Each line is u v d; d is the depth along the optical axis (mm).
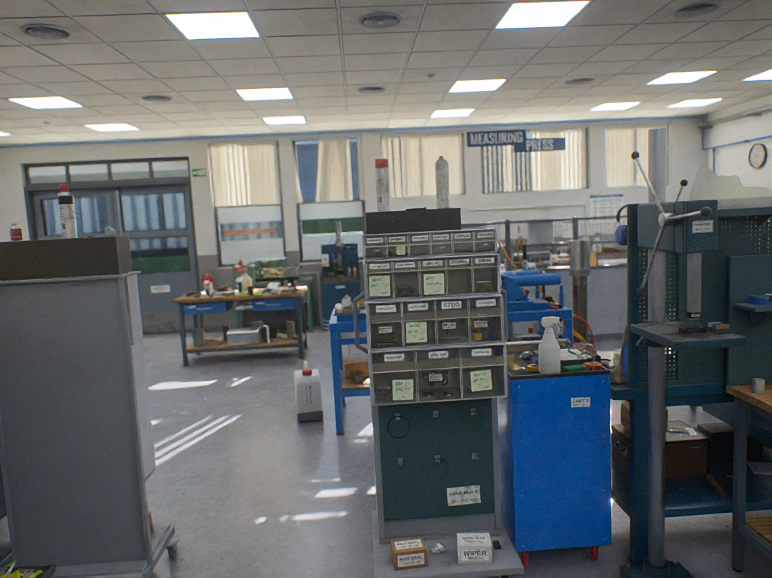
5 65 5115
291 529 3448
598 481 2857
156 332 10093
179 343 9156
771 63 6497
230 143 9761
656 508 2727
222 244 9987
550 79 6743
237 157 9758
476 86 6896
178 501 3872
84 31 4350
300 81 6238
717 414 3446
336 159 9859
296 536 3369
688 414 4993
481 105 8164
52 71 5376
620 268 7759
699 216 2259
